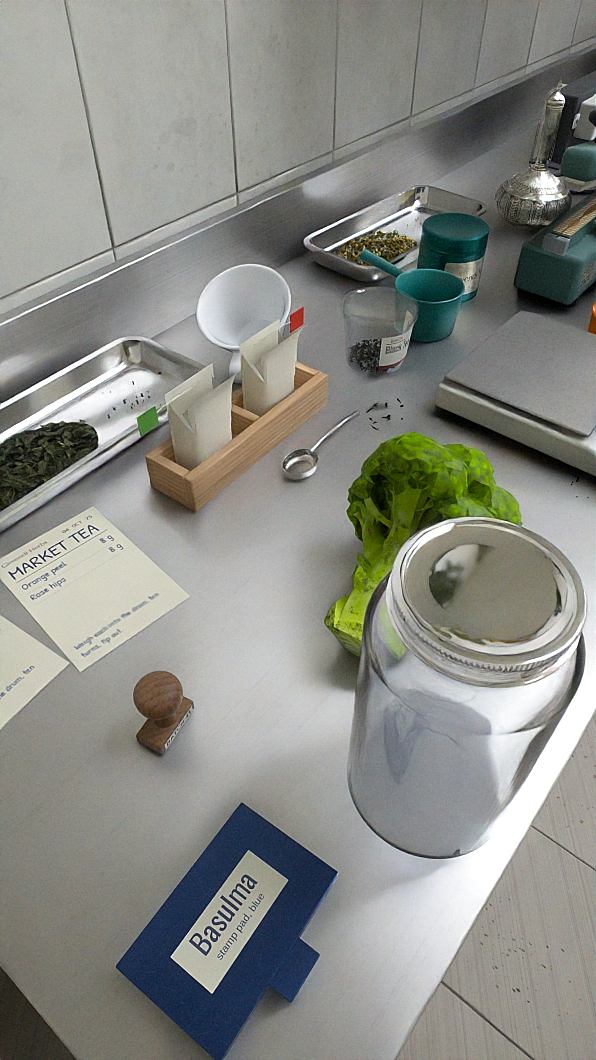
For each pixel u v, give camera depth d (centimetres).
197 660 53.4
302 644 54.4
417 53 103.5
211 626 55.6
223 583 58.6
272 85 84.1
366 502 54.2
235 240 88.7
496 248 102.6
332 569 59.7
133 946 38.4
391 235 102.0
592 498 65.9
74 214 71.3
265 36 79.8
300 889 40.5
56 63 62.7
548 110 97.7
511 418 69.2
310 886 40.6
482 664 29.0
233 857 41.7
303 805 45.7
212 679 52.2
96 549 61.1
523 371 72.5
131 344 79.7
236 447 64.9
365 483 53.7
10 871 42.8
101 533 62.4
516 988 114.9
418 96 108.6
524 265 89.5
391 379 79.3
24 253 69.0
